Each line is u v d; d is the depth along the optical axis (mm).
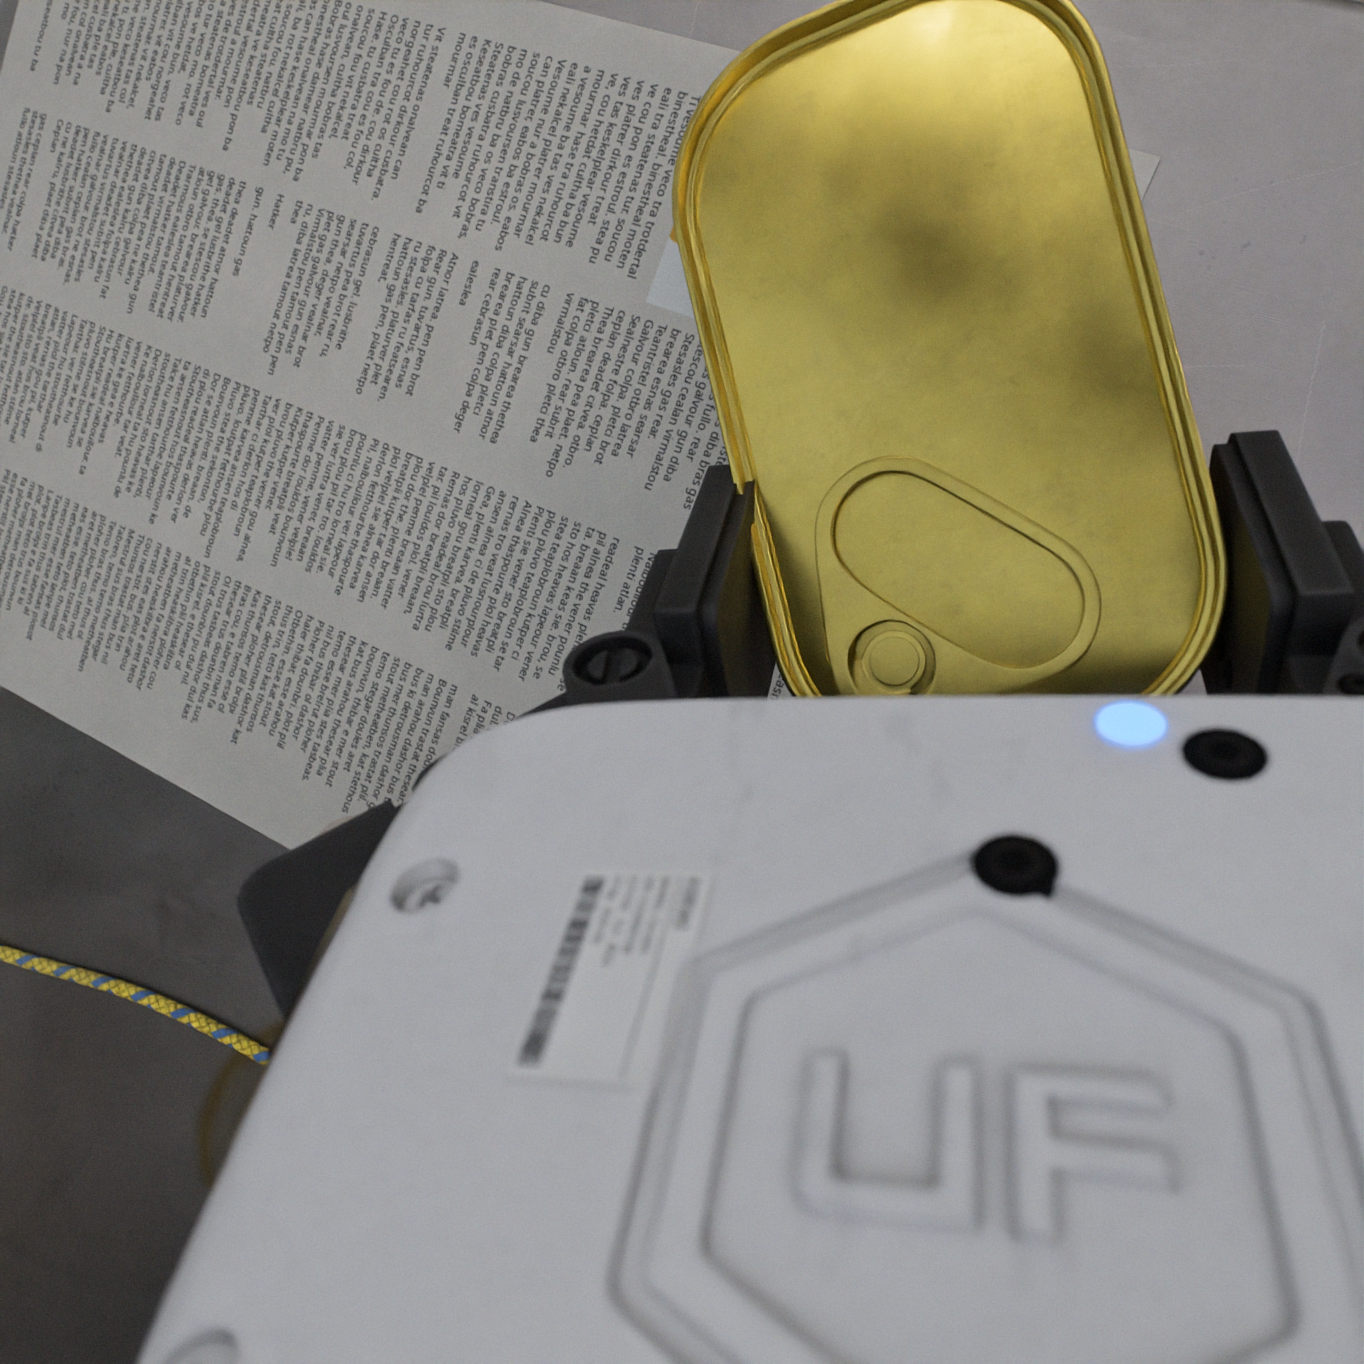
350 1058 74
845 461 150
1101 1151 59
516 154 253
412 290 264
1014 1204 58
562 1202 62
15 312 306
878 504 149
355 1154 68
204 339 285
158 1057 301
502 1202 63
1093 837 76
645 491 246
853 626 149
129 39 289
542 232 252
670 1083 68
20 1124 319
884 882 76
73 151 297
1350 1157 57
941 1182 59
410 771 269
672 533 244
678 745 92
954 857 77
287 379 277
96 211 295
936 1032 67
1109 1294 54
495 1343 57
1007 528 144
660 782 88
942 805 81
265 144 276
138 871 301
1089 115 139
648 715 96
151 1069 302
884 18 146
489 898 83
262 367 279
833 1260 58
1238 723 82
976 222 144
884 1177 61
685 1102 65
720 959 74
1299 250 202
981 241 143
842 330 150
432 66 260
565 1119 66
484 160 256
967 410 145
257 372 280
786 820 82
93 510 300
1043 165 141
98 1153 310
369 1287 61
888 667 149
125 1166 306
